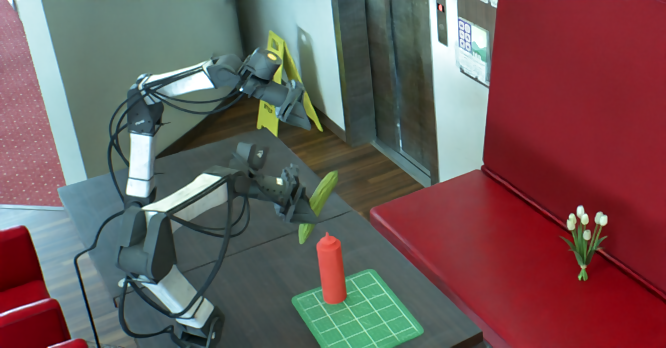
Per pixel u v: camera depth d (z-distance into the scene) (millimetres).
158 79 2157
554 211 3058
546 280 2747
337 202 2542
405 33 4541
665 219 2621
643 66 2608
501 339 2552
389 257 2299
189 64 5007
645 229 2697
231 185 1840
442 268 2810
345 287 2135
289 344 1999
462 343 2010
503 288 2711
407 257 2960
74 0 4100
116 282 2208
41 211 4418
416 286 2189
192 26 5009
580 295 2680
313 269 2254
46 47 4025
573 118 2899
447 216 3079
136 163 2269
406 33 4532
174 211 1690
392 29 4652
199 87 2188
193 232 2407
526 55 3061
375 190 4589
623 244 2790
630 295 2680
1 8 7165
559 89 2938
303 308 2110
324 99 5180
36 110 5459
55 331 2219
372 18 4721
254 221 2455
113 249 2336
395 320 2069
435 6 3797
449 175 4120
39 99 5602
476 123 3779
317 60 5103
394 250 2327
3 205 4467
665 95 2551
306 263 2277
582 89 2842
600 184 2836
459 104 3857
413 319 2072
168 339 2016
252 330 2043
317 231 2409
